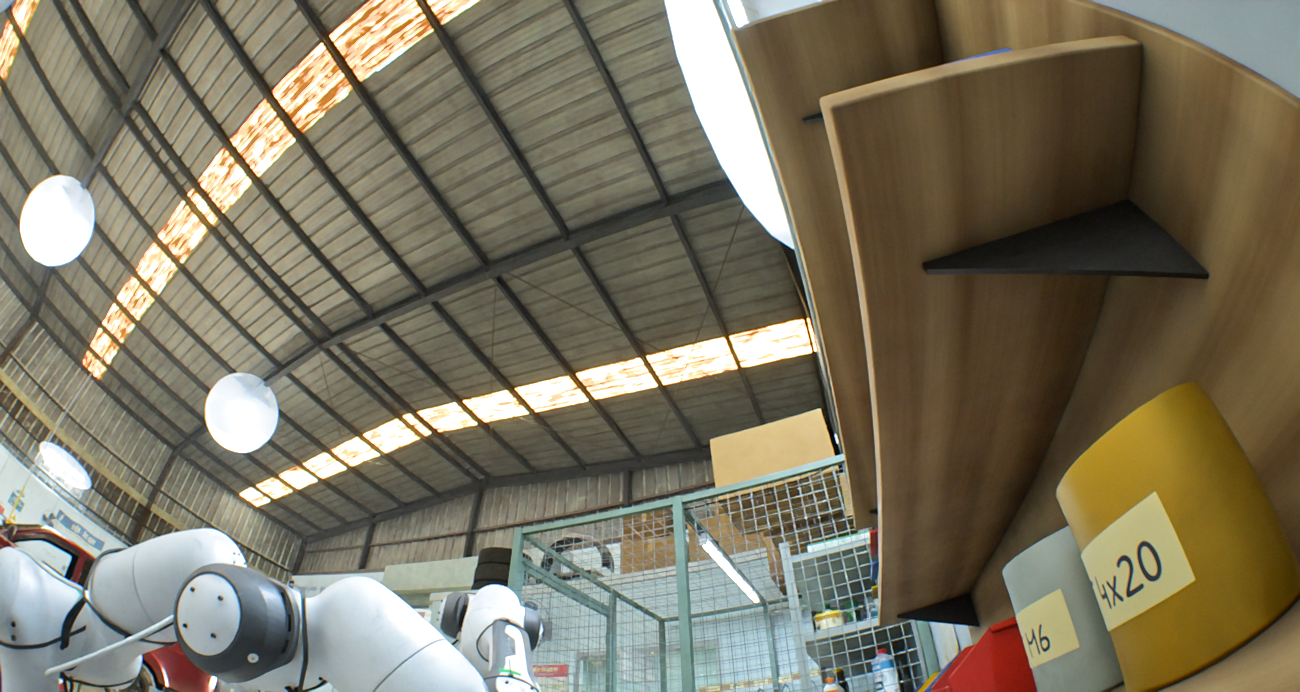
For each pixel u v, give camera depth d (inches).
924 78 6.51
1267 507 2.71
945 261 8.84
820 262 20.31
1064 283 9.35
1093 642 5.99
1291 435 3.51
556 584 95.39
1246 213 4.00
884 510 17.22
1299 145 2.26
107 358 269.57
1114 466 4.78
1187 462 3.79
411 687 11.63
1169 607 3.30
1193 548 3.28
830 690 55.71
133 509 289.63
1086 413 11.82
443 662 12.94
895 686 51.93
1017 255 8.09
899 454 14.30
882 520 17.92
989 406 12.74
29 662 5.51
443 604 33.63
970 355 11.11
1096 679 5.53
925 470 15.19
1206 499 3.37
